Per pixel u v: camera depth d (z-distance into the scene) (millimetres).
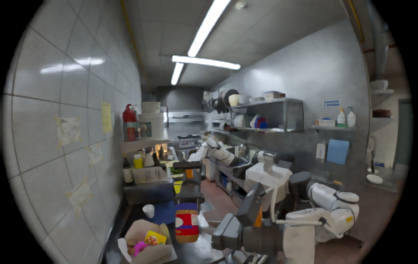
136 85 1651
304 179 450
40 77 165
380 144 1448
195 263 386
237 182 1860
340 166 852
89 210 346
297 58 1256
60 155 260
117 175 772
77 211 270
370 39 590
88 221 310
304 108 1281
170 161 1894
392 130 1136
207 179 3017
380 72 874
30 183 116
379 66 761
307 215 163
